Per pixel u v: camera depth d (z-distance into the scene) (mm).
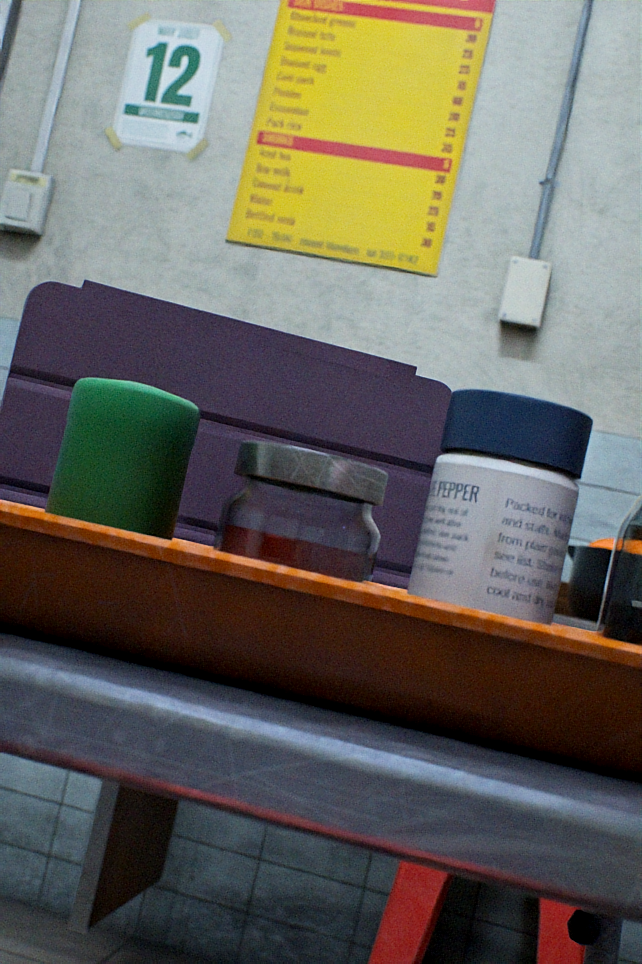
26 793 2364
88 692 326
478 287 2289
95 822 1895
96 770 324
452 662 361
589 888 299
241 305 2374
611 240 2251
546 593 392
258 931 2254
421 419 589
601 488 2212
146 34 2464
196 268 2399
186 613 373
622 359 2227
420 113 2338
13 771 2373
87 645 389
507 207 2293
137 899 2303
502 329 2273
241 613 369
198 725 320
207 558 362
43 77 2501
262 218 2378
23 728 328
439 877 1848
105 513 404
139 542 364
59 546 376
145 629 376
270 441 573
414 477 589
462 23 2338
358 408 582
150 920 2295
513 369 2262
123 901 2047
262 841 2269
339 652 366
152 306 559
